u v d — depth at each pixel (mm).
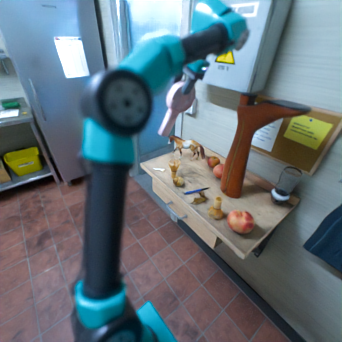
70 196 2131
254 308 1282
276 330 1188
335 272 794
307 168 726
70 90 1702
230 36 419
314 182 736
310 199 771
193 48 375
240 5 612
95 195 324
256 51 622
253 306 1289
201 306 1286
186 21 929
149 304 592
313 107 642
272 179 875
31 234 1717
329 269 810
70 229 1771
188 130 1230
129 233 1749
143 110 309
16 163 1976
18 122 1703
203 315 1244
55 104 1683
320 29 573
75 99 1763
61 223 1824
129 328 365
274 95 742
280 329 1185
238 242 666
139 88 298
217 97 959
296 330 1089
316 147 677
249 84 683
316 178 726
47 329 1169
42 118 1675
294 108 518
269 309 1202
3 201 2044
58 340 1127
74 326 381
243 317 1239
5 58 1854
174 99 656
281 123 744
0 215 1887
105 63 1886
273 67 710
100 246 334
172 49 334
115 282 366
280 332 1181
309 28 592
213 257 1526
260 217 761
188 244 1670
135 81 293
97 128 293
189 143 1028
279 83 713
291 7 609
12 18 1281
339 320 855
